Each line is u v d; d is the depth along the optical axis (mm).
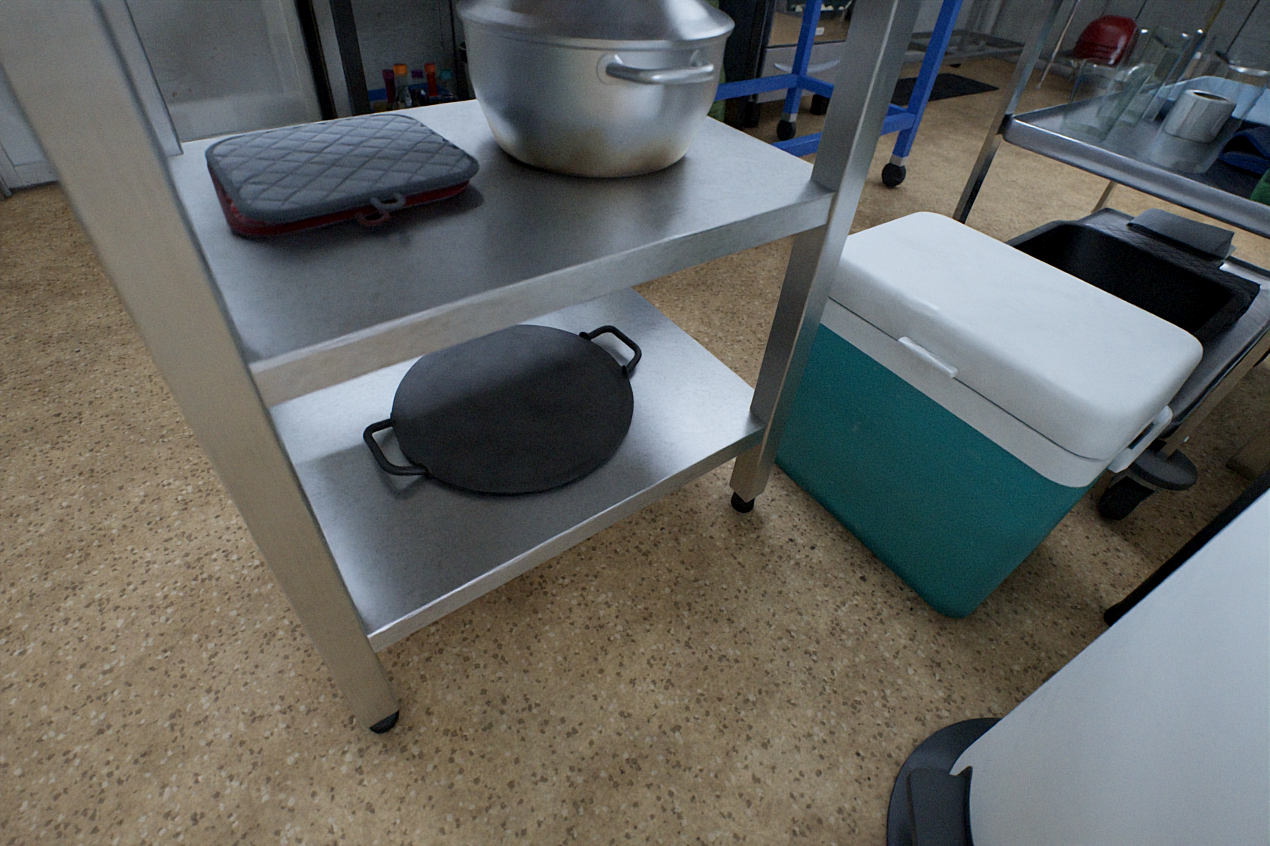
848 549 806
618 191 503
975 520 648
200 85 1584
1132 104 972
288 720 606
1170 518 878
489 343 803
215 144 483
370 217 444
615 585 746
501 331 822
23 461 831
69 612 673
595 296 432
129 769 562
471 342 802
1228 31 2675
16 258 1231
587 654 679
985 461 614
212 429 314
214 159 458
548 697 641
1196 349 591
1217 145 825
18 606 673
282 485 361
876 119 501
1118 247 973
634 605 727
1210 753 301
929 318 617
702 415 728
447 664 660
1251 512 334
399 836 539
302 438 662
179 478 827
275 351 321
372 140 503
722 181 533
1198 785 305
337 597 446
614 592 739
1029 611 749
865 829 564
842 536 821
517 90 461
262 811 546
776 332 657
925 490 692
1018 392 562
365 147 489
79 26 201
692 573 765
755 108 2090
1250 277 1117
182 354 284
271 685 630
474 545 573
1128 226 1133
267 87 1677
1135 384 537
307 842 531
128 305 259
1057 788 405
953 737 622
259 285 368
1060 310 628
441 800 563
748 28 1952
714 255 484
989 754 514
